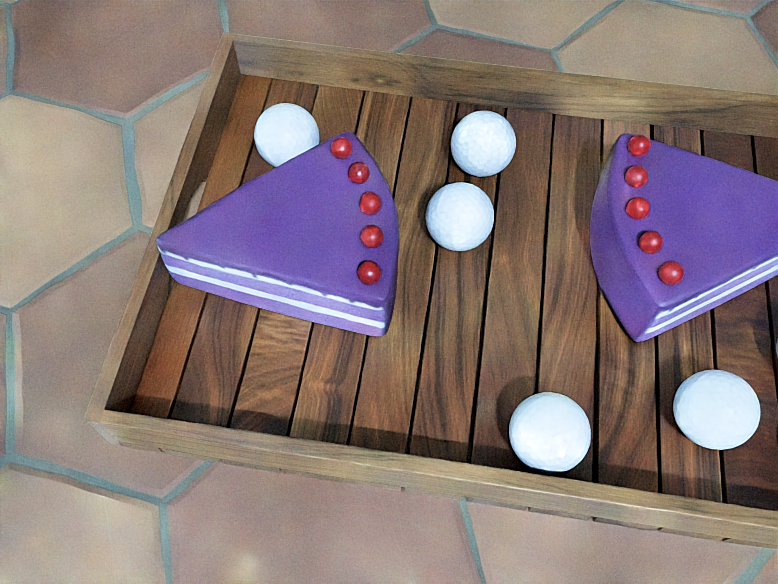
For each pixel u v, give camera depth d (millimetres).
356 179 434
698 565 396
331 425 421
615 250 429
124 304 467
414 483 394
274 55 525
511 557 397
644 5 598
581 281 467
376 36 580
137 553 396
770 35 583
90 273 477
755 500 403
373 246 414
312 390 431
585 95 512
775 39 581
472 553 398
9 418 431
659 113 517
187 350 442
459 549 399
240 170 505
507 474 377
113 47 571
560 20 590
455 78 516
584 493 372
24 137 529
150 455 421
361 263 413
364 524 404
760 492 405
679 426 407
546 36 581
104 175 514
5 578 390
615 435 419
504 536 402
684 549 400
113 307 466
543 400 388
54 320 461
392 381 434
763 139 522
